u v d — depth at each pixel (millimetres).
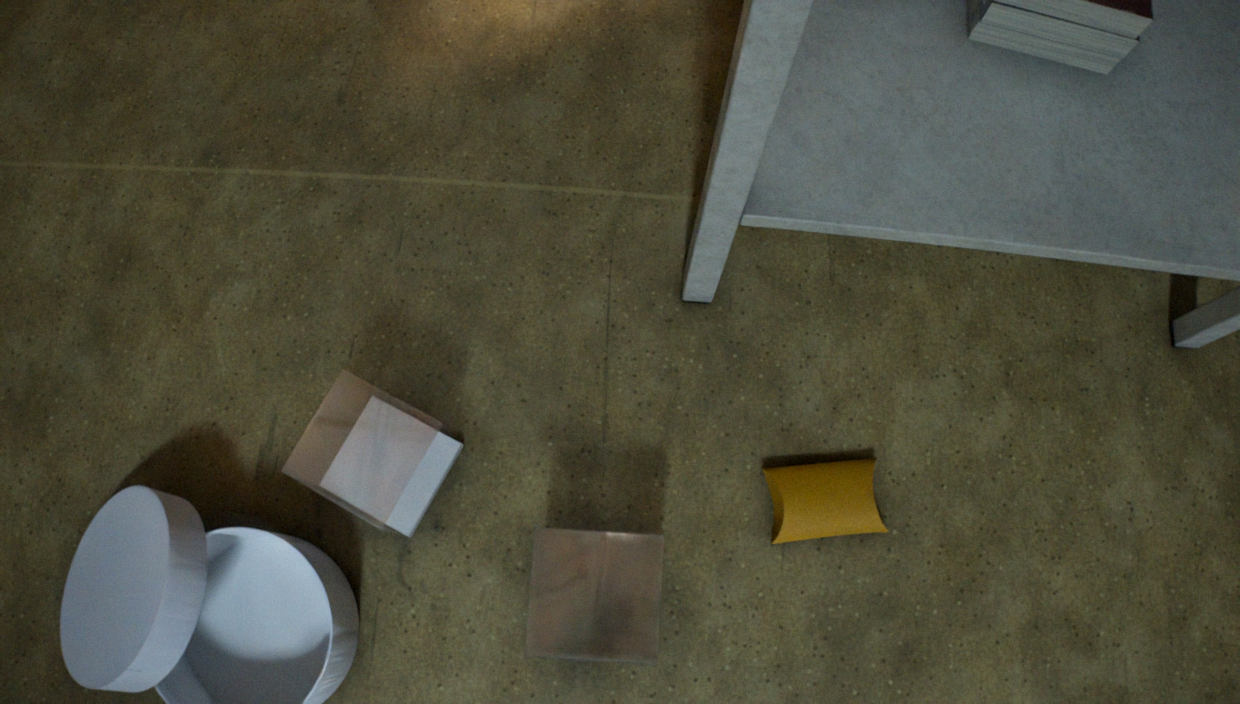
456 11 892
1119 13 578
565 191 824
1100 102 640
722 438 752
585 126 848
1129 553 724
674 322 785
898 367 775
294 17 889
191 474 732
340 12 891
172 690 623
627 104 857
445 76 865
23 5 898
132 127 844
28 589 695
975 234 599
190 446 740
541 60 872
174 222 809
